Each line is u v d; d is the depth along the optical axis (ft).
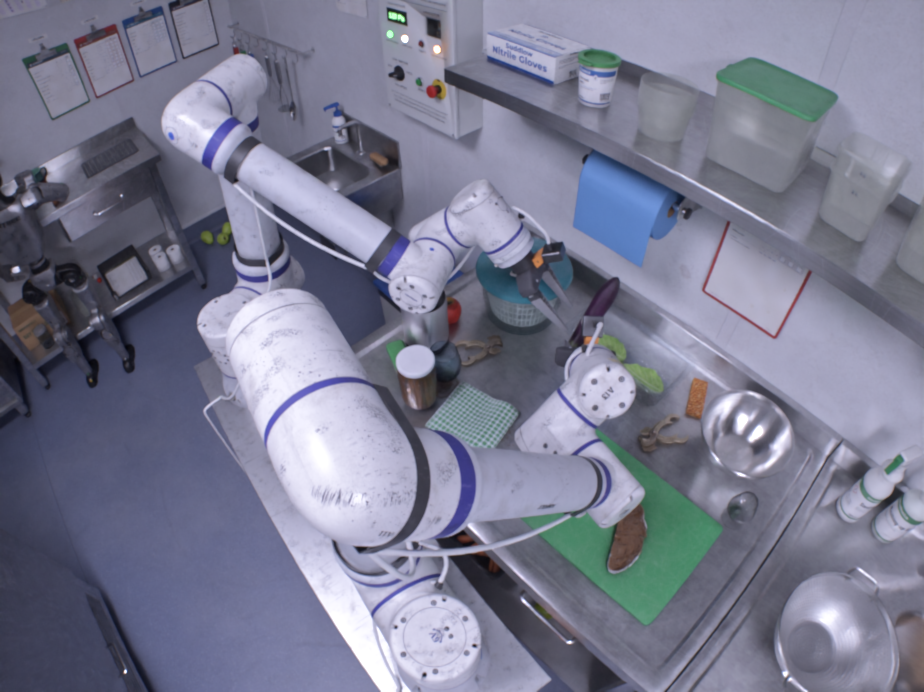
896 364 3.221
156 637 5.684
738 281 4.016
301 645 5.777
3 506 6.705
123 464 7.328
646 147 3.018
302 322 1.704
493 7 4.343
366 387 1.608
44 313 7.080
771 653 3.074
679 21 3.205
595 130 3.141
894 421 3.425
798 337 3.849
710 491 3.943
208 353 8.747
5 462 7.221
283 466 1.448
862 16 2.308
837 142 2.836
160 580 6.199
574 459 2.577
